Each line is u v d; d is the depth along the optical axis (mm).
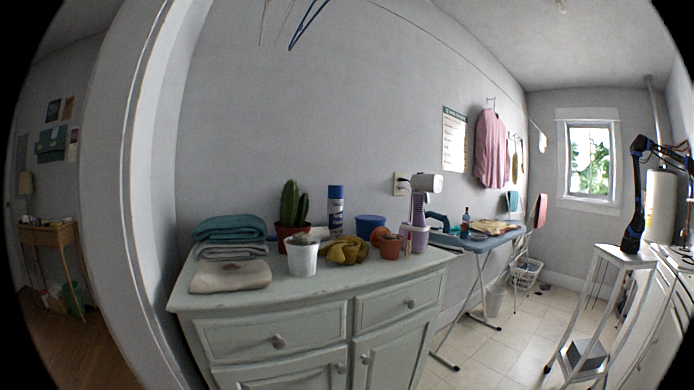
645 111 645
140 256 264
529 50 1296
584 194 1639
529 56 1386
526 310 1517
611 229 1252
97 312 702
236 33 594
